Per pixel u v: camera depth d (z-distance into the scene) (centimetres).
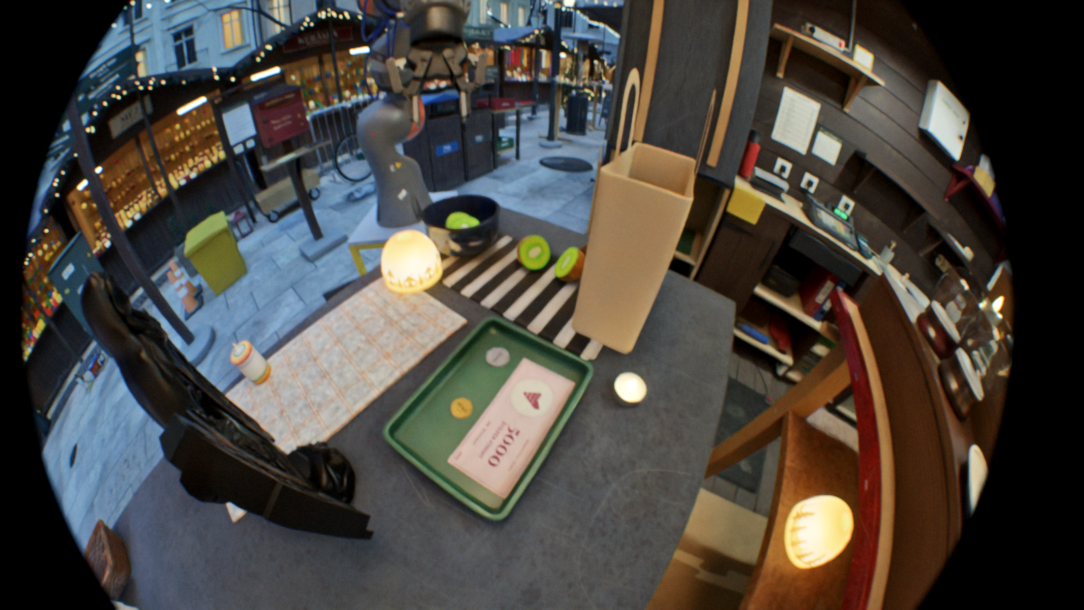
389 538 21.0
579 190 294.6
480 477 25.7
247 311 165.0
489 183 303.9
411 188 90.7
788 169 97.7
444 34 25.2
